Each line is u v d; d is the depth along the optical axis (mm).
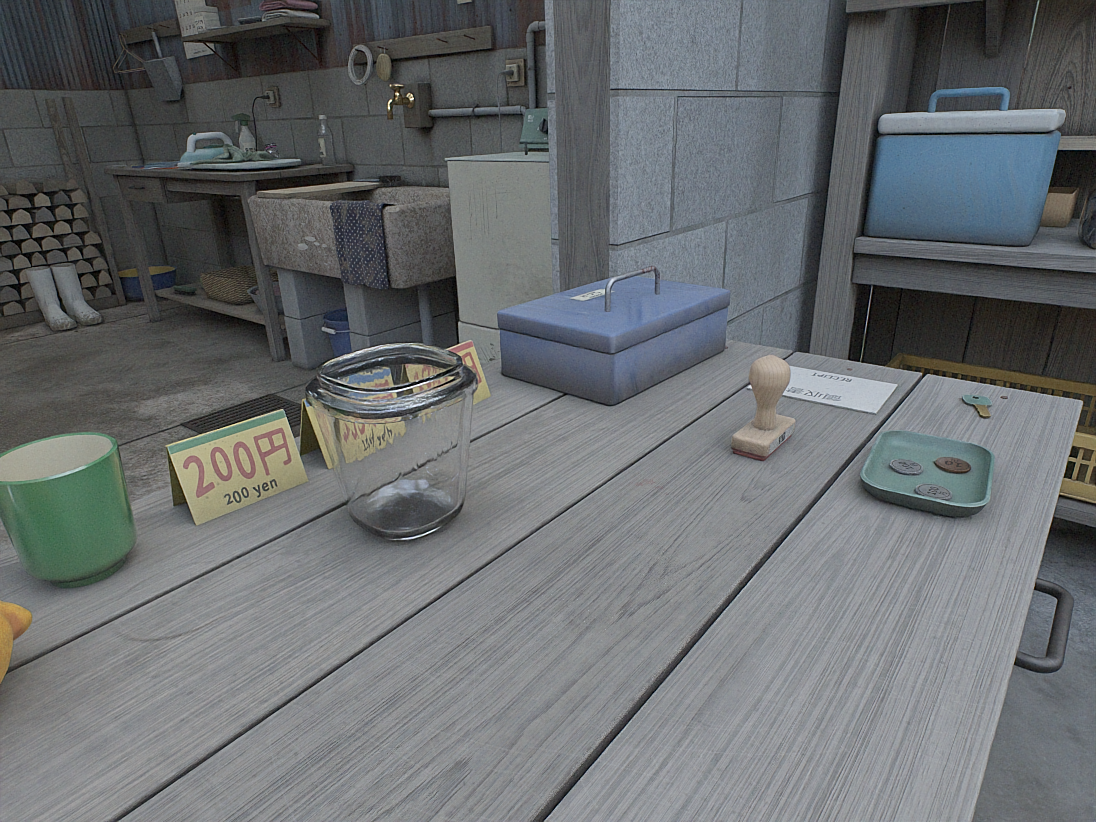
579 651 363
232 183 2923
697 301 740
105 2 4131
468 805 283
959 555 432
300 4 2915
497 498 512
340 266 2515
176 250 4568
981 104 1688
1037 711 1221
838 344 1589
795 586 408
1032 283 1335
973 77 1681
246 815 282
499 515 490
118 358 3268
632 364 671
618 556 440
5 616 340
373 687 344
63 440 443
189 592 419
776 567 426
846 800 281
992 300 1802
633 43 919
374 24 2854
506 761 302
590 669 351
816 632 372
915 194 1406
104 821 282
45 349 3439
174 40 3815
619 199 972
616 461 561
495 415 655
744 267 1349
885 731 312
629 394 680
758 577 417
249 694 343
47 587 428
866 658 353
